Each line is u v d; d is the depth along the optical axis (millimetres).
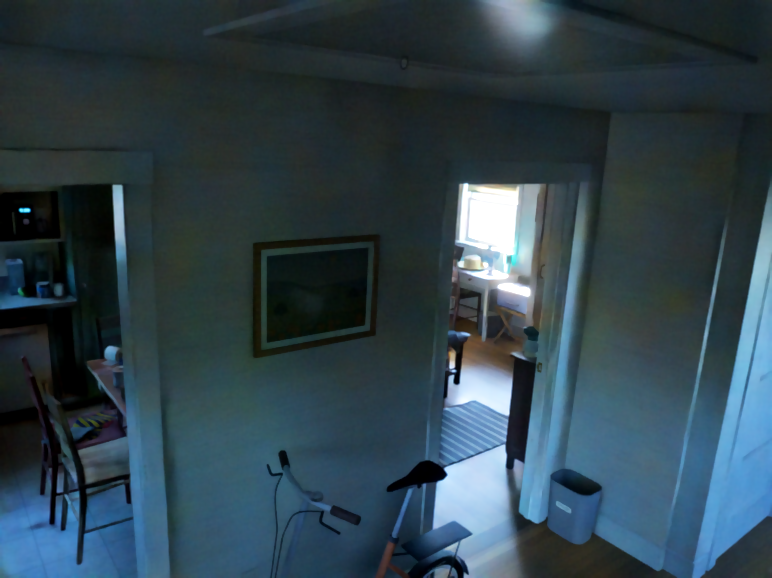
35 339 4477
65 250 4728
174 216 1919
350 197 2313
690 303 2983
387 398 2665
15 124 1601
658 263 3092
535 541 3475
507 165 2778
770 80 1548
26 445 4221
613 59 1278
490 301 7513
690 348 3007
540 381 3481
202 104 1894
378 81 2182
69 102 1668
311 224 2234
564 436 3634
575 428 3616
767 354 3170
